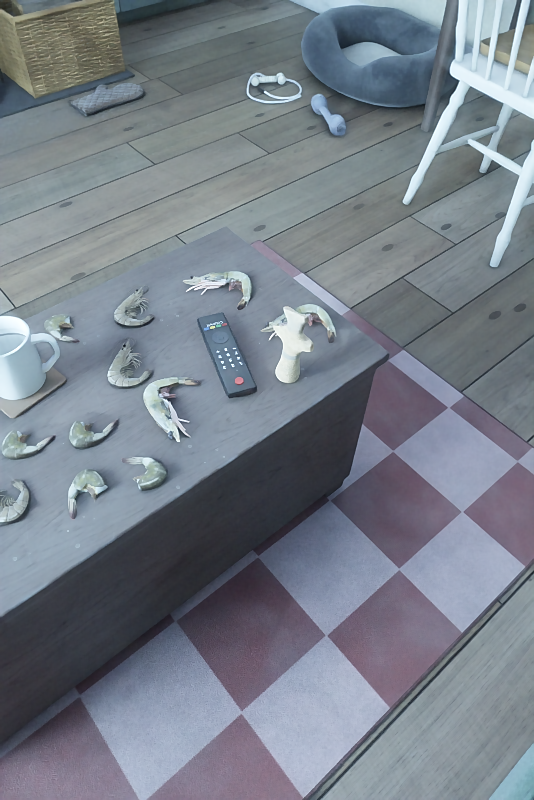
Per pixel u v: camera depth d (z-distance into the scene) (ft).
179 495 2.495
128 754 3.107
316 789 3.029
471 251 5.887
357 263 5.730
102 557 2.467
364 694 3.312
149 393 2.767
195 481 2.533
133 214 6.162
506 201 6.455
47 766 3.065
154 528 2.613
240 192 6.458
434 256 5.823
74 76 7.795
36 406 2.769
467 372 4.871
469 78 5.096
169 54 8.690
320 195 6.456
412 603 3.640
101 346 3.018
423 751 3.160
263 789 3.022
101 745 3.130
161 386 2.810
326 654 3.442
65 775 3.042
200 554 3.151
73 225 6.023
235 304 3.235
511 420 4.570
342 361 2.987
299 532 3.923
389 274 5.636
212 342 2.979
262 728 3.196
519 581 3.762
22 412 2.735
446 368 4.894
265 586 3.689
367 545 3.874
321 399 2.837
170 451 2.627
